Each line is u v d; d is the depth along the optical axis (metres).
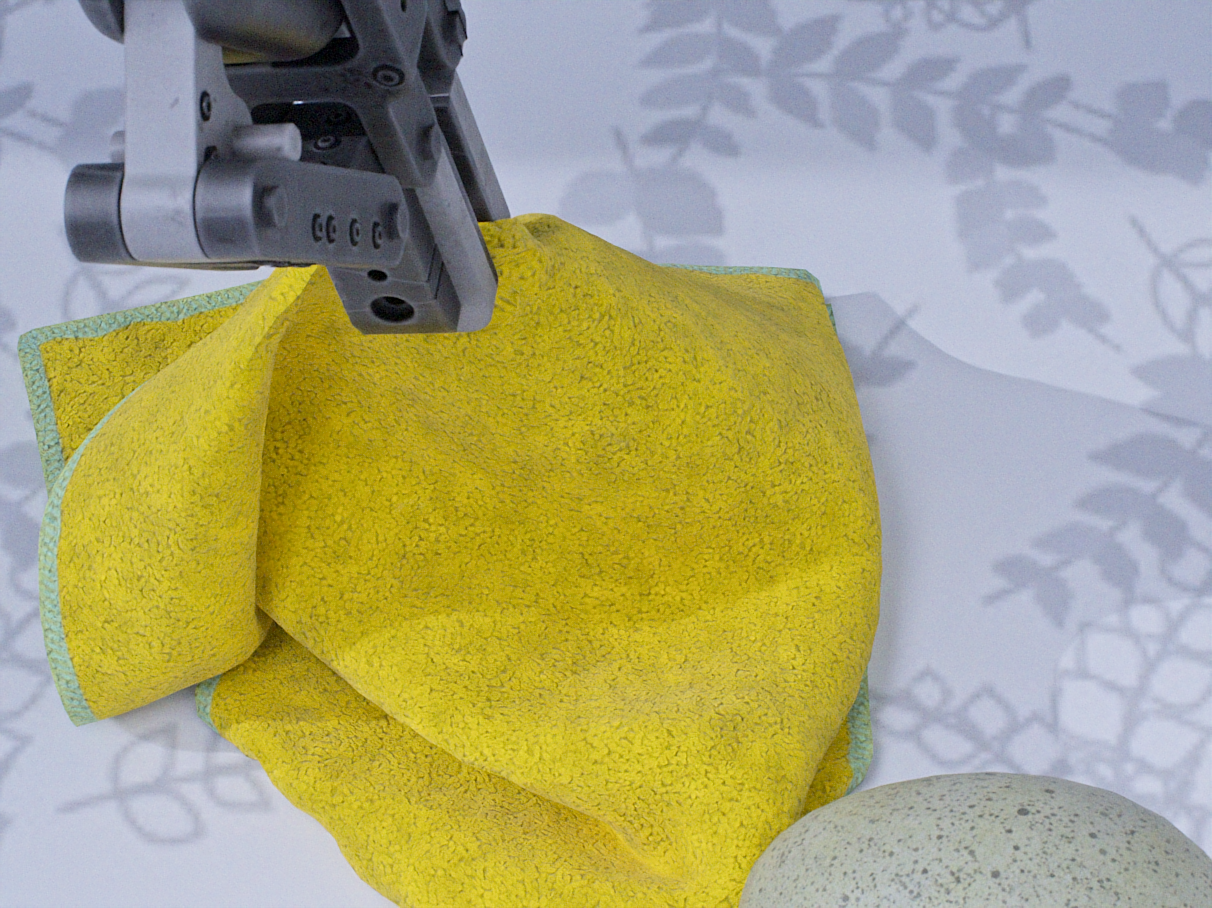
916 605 0.579
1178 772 0.561
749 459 0.550
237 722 0.558
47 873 0.550
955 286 0.617
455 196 0.497
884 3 0.656
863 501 0.563
